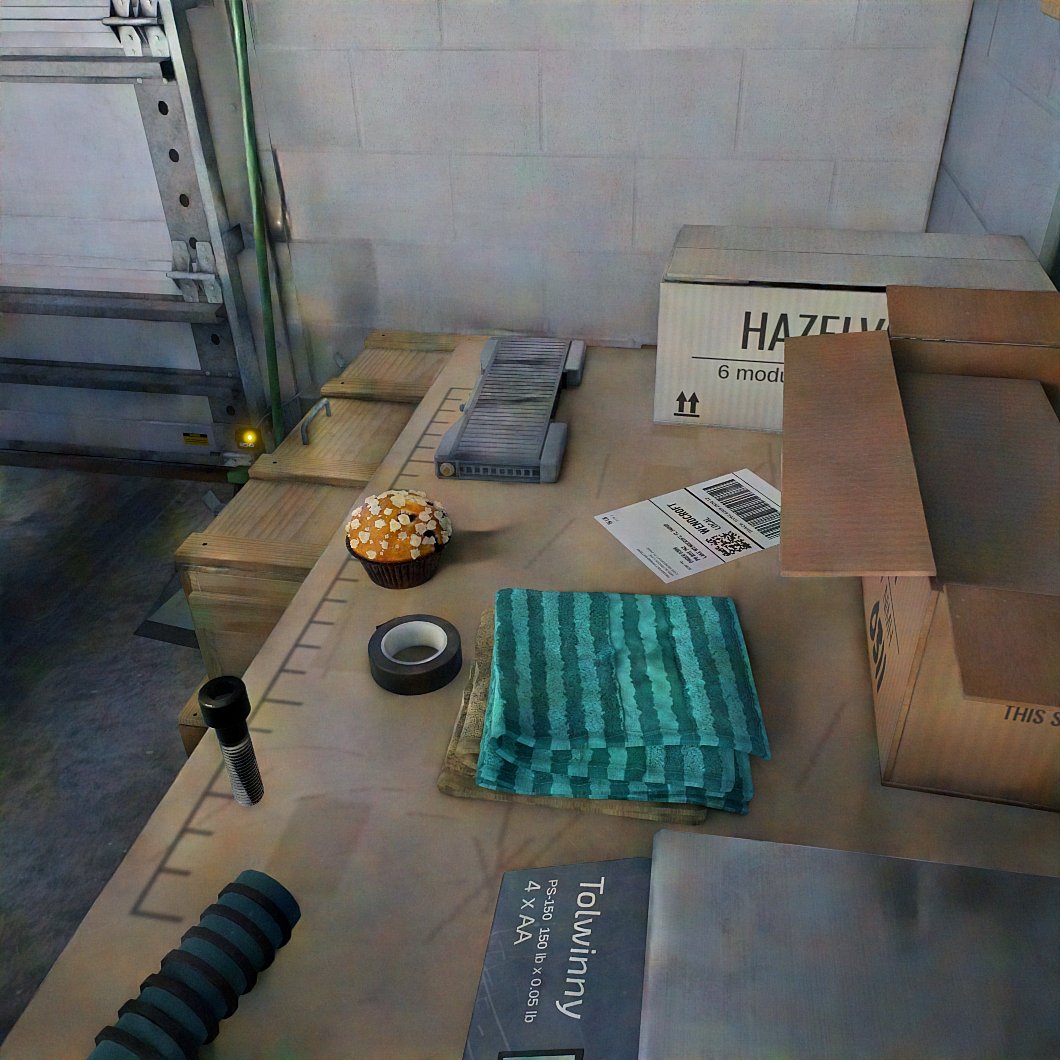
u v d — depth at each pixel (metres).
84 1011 0.431
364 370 2.090
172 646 1.976
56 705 1.839
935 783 0.516
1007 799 0.511
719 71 1.900
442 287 2.259
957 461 0.595
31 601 2.117
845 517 0.501
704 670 0.562
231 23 2.018
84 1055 0.415
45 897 1.484
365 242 2.237
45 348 2.502
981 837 0.497
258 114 2.119
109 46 2.050
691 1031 0.357
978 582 0.492
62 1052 0.416
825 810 0.513
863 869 0.414
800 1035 0.355
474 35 1.948
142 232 2.264
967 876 0.410
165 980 0.392
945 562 0.507
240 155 2.157
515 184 2.096
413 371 2.079
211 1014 0.392
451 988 0.435
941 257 0.828
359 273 2.279
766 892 0.406
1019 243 0.853
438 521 0.674
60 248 2.329
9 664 1.943
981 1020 0.359
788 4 1.818
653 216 2.078
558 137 2.026
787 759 0.544
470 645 0.633
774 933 0.390
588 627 0.596
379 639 0.611
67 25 2.028
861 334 0.697
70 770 1.700
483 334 2.305
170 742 1.750
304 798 0.529
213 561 1.474
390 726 0.573
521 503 0.780
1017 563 0.505
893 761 0.514
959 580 0.494
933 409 0.655
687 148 1.989
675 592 0.676
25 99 2.149
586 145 2.024
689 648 0.578
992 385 0.684
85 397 2.564
